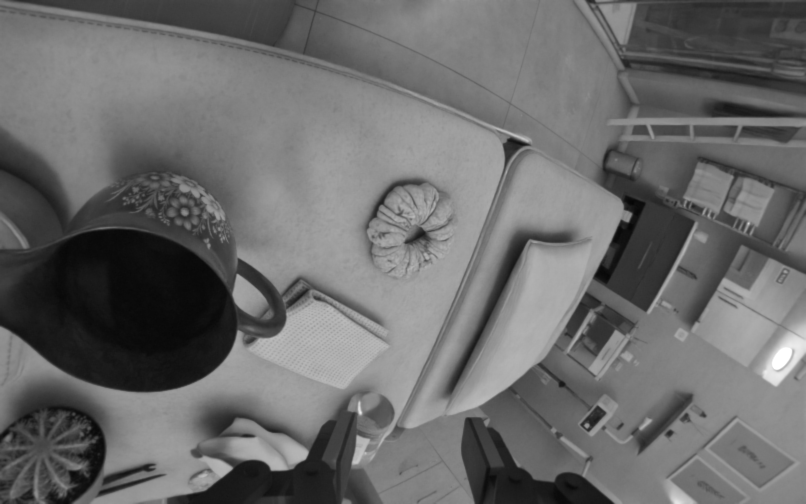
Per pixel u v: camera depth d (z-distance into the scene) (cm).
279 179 21.4
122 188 9.7
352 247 28.0
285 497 6.2
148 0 26.7
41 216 10.6
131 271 15.3
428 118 26.9
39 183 11.3
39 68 9.2
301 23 62.4
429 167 28.9
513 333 45.3
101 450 16.7
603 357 170.6
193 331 14.7
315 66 20.3
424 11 76.7
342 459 8.1
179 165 16.8
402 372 44.5
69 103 11.0
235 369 26.7
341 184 24.5
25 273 6.4
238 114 17.8
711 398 127.1
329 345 29.5
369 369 38.9
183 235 9.7
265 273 24.1
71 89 10.8
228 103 17.1
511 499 6.0
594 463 190.6
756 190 109.4
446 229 30.1
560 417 228.2
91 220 8.1
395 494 125.5
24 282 6.4
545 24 103.1
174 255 18.6
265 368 28.8
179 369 11.9
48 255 7.5
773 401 94.7
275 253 23.9
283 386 31.6
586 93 141.9
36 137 10.4
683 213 156.6
